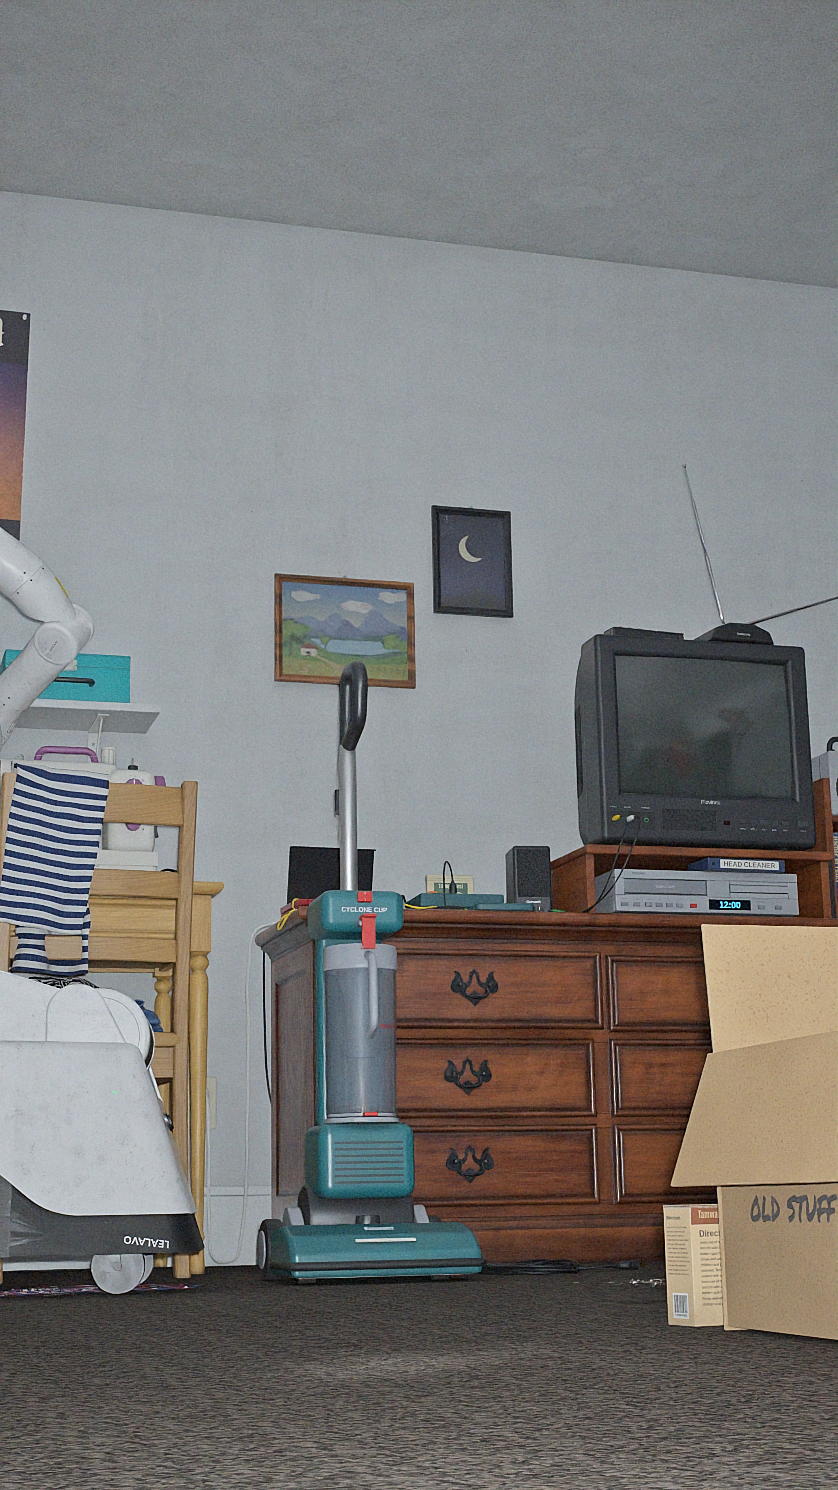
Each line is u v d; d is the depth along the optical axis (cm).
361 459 491.8
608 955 429.6
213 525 477.6
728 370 526.2
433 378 502.0
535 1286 305.6
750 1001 206.6
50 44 420.9
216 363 486.7
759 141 465.0
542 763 487.7
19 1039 318.2
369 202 489.9
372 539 488.1
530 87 440.6
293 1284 330.6
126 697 442.5
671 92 443.7
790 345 533.1
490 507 498.6
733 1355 166.3
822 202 494.2
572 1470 97.8
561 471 506.3
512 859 448.1
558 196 488.7
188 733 464.9
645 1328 202.7
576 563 501.9
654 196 489.6
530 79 437.5
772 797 448.5
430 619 487.7
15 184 478.1
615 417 513.9
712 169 477.3
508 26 417.6
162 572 471.6
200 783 463.1
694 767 443.9
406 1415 124.4
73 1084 307.3
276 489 484.0
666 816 438.9
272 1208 439.0
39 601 370.5
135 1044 319.5
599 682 441.7
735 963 207.5
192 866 386.1
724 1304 198.4
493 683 488.7
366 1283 329.1
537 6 410.7
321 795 470.5
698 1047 430.8
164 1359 173.7
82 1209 299.8
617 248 516.1
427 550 491.4
